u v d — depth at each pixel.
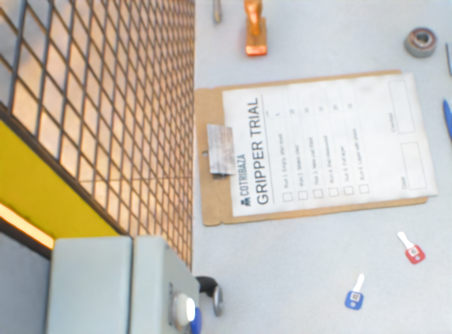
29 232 0.365
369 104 0.679
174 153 0.946
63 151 1.841
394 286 0.611
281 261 0.620
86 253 0.295
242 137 0.665
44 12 2.017
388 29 0.718
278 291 0.609
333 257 0.622
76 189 0.476
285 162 0.654
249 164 0.654
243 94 0.683
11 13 2.015
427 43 0.694
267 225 0.633
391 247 0.625
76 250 0.296
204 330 0.596
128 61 0.672
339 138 0.664
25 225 0.351
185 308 0.320
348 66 0.700
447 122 0.669
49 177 0.377
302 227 0.633
